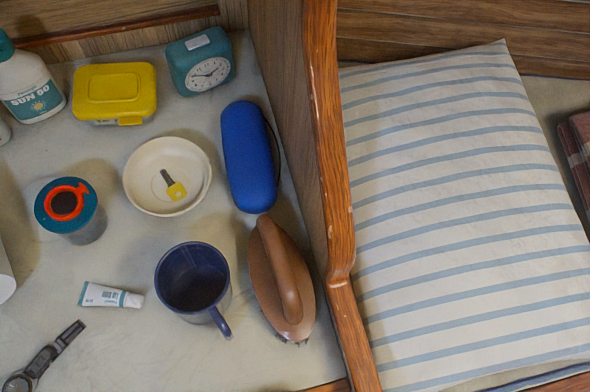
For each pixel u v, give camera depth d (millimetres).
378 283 695
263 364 633
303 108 533
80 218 618
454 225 693
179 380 622
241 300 660
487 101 773
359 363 580
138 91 710
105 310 647
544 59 997
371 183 734
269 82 730
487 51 857
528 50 978
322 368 635
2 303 644
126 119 704
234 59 793
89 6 715
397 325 674
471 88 785
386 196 723
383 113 774
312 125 482
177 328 644
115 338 635
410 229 699
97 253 673
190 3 758
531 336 676
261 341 643
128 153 727
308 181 601
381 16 939
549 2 893
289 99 602
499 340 670
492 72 818
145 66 728
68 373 618
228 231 693
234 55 796
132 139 735
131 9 739
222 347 638
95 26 745
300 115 558
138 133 739
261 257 642
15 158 715
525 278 683
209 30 708
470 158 730
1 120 699
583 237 735
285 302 585
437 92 778
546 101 917
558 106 914
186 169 715
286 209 708
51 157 719
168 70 780
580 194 825
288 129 658
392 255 695
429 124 755
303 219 705
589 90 928
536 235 702
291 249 648
